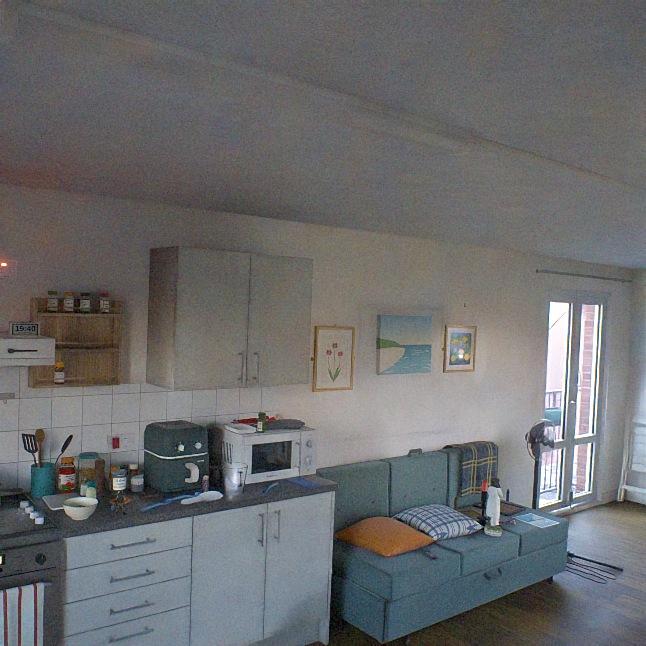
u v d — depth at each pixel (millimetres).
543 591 4345
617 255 5295
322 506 3494
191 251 3227
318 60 1334
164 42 1254
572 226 3682
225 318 3362
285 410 4024
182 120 1827
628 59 1245
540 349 5660
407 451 4699
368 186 2734
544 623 3886
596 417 6375
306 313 3678
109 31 1187
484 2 1044
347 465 4193
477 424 5173
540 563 4349
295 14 1121
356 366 4364
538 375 5659
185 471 3236
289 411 4043
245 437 3366
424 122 1702
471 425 5128
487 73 1364
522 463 5574
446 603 3768
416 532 3882
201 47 1286
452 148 1786
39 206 3088
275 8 1101
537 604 4144
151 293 3419
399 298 4582
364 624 3613
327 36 1211
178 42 1264
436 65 1333
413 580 3579
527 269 5493
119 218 3332
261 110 1704
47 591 2600
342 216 3695
